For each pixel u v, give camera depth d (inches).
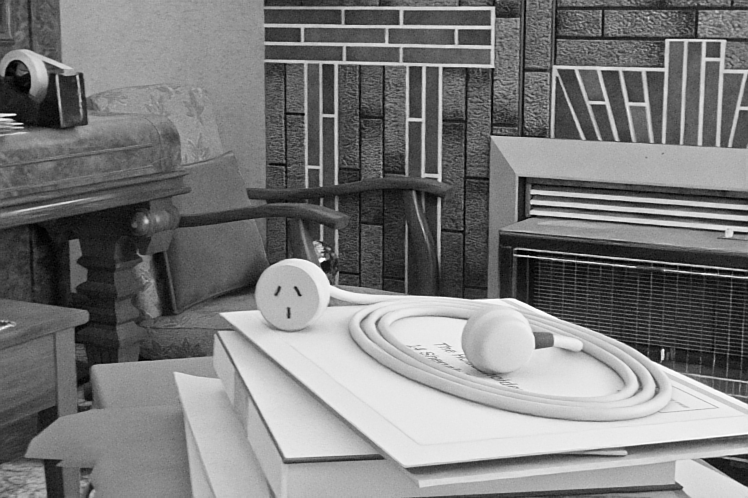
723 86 108.51
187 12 142.71
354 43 123.00
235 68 140.79
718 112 109.08
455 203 120.41
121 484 32.40
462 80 118.16
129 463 33.89
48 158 93.20
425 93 120.18
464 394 28.99
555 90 115.70
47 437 37.24
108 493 32.08
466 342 30.85
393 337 33.25
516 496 27.81
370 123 123.44
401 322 36.05
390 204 123.72
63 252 113.66
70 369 77.68
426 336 34.60
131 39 146.99
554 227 111.08
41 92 97.16
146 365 43.41
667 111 111.10
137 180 101.56
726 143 109.12
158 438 35.85
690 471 33.47
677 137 111.02
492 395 28.57
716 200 108.88
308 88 126.13
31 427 112.77
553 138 115.93
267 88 128.40
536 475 28.01
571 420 27.88
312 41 125.14
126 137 100.96
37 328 74.11
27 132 90.18
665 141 111.62
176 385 37.14
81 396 135.40
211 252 116.57
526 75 115.94
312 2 124.43
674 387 30.74
